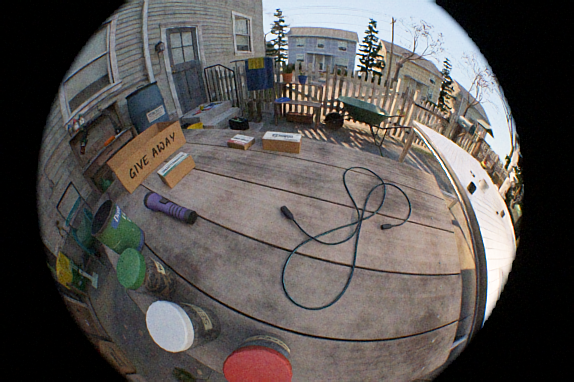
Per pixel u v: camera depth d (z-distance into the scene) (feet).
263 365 0.247
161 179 1.331
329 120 7.508
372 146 6.776
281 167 1.471
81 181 2.353
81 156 2.139
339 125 7.484
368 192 1.223
